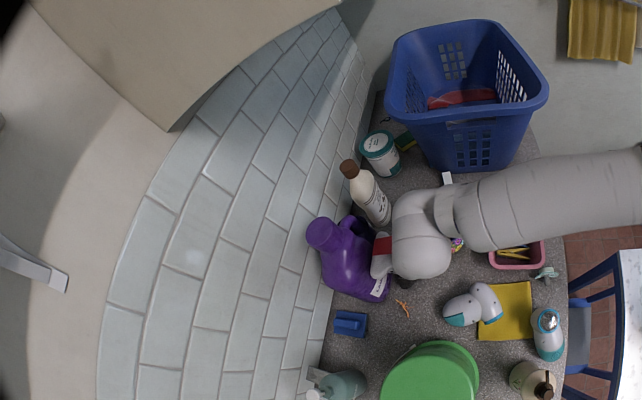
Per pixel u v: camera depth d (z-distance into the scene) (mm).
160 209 246
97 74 133
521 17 508
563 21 427
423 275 231
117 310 174
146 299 215
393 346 497
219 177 335
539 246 396
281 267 461
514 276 442
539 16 467
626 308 243
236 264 361
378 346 512
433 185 650
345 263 405
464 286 489
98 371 124
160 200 245
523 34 569
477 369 362
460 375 258
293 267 491
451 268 523
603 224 101
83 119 133
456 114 387
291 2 106
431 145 528
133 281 202
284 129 472
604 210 94
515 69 443
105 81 148
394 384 291
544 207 130
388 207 647
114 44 105
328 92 634
